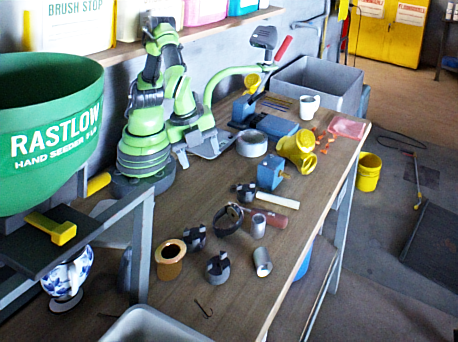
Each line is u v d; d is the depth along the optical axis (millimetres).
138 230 665
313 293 1464
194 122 765
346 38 3197
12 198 463
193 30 1115
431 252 2051
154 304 733
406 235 2160
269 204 1047
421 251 2046
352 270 1878
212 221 959
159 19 874
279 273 837
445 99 4336
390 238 2121
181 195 1035
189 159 1198
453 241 2153
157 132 1032
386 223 2234
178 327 630
